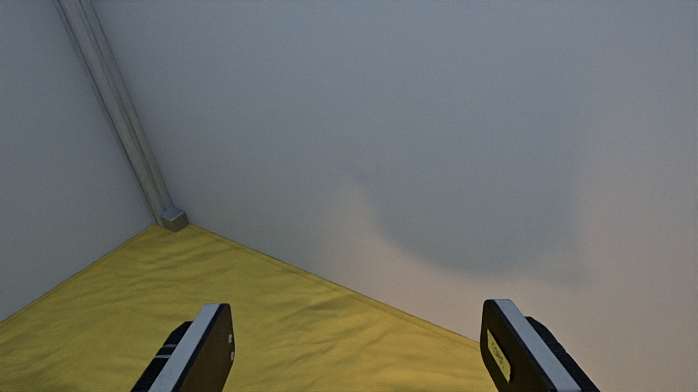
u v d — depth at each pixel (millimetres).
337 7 377
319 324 566
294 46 430
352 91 419
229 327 114
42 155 621
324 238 585
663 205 311
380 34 368
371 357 512
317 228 582
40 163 621
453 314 515
